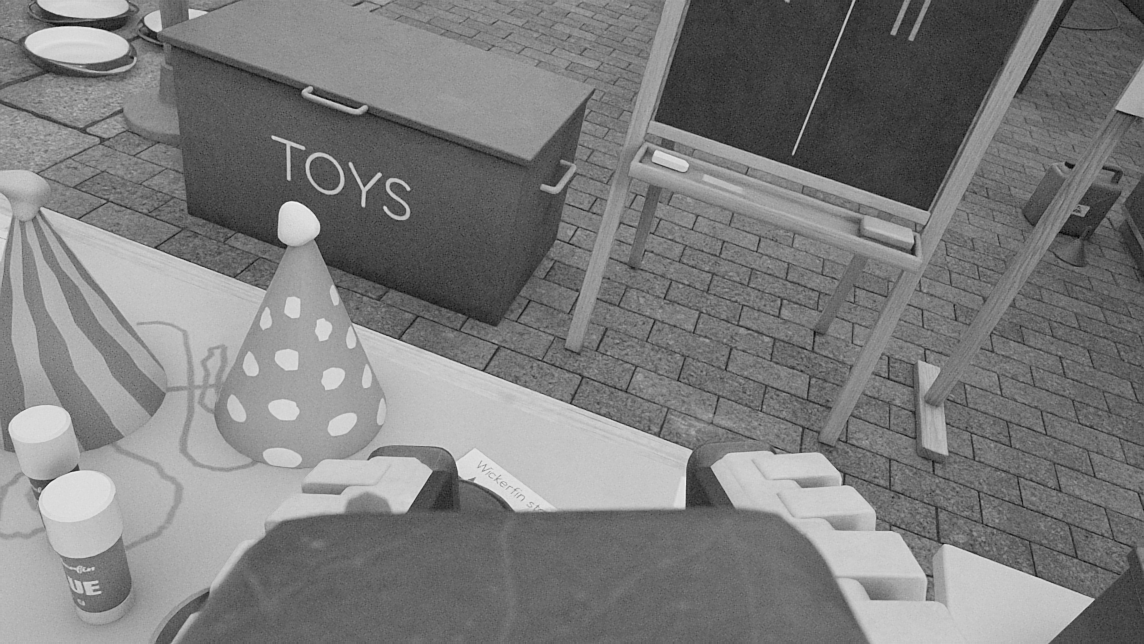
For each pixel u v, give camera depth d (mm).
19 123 2094
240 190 1856
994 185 3207
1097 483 1896
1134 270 2877
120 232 1842
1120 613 482
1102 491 1876
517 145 1609
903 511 1687
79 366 531
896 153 1509
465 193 1684
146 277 696
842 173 1548
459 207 1708
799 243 2491
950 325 2304
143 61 2495
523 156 1579
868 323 2220
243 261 1855
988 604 588
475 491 543
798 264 2389
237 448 575
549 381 1762
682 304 2102
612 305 2031
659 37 1522
